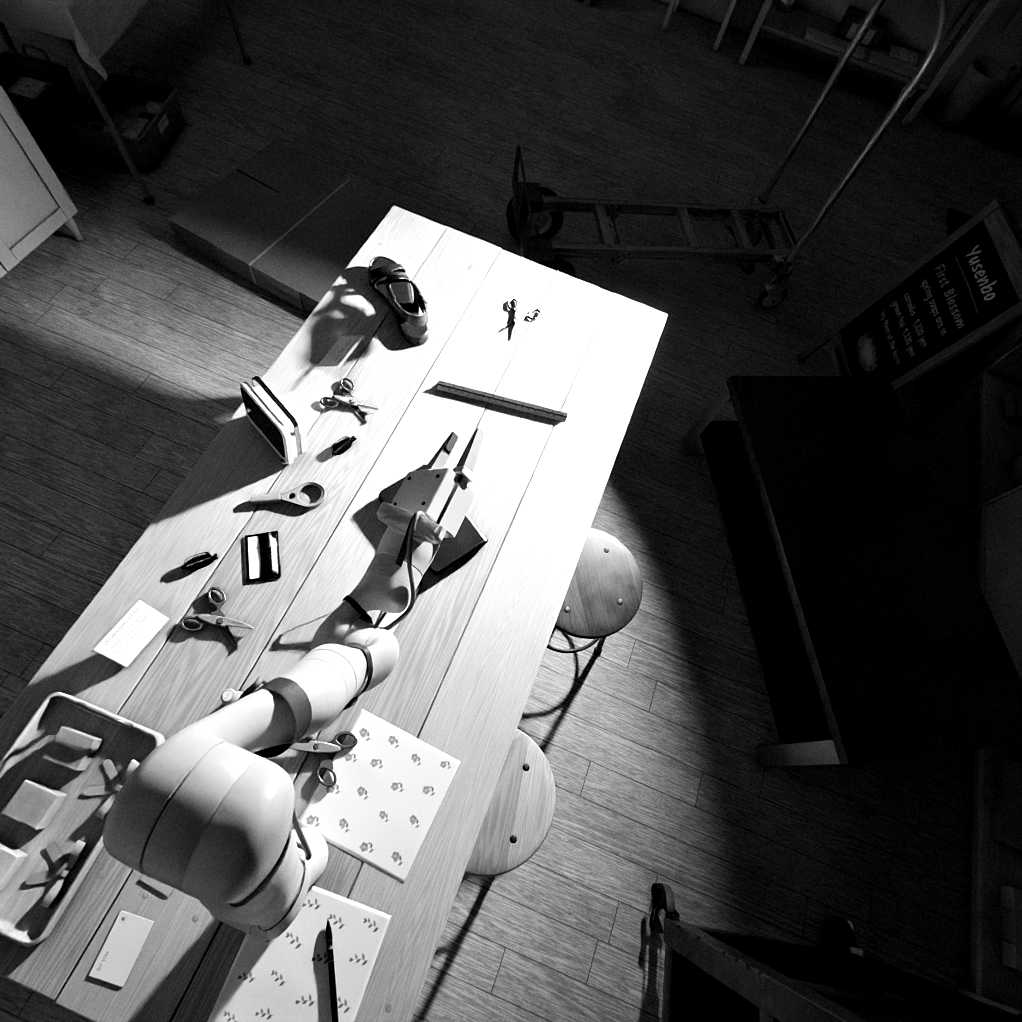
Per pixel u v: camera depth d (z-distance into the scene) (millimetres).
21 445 2004
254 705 516
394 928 975
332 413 1376
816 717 1811
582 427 1455
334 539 1246
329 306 1508
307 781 1049
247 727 505
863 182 3328
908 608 1699
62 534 1896
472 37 3415
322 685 583
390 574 750
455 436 911
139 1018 885
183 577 1170
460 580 1245
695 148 3249
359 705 1114
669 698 1936
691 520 2235
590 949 1614
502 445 1402
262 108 2904
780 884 1746
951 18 3450
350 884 992
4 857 918
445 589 1233
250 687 554
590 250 2403
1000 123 3650
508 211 2610
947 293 2055
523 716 1850
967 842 1870
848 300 2887
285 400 1373
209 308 2350
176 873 384
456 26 3441
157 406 2135
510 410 1448
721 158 3242
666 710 1918
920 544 1799
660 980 1605
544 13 3633
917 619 1688
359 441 1354
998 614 2080
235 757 427
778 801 1845
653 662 1980
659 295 2725
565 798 1766
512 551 1289
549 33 3544
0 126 1932
